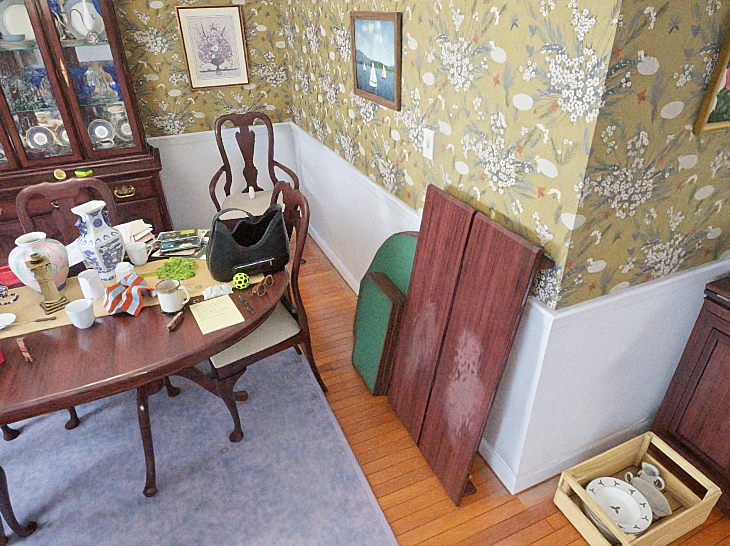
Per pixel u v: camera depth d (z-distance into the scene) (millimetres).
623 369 1790
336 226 3321
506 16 1350
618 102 1150
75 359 1490
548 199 1359
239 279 1804
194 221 3888
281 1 3365
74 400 1429
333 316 2976
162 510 1840
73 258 2004
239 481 1948
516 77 1369
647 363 1847
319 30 2782
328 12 2591
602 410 1878
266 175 3952
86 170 2913
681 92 1223
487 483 1925
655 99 1196
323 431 2169
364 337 2417
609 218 1341
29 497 1895
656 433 1985
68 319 1678
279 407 2304
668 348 1861
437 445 1916
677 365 1826
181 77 3365
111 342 1563
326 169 3247
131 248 2020
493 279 1516
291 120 3822
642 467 1863
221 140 3412
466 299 1658
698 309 1812
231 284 1866
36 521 1804
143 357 1493
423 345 1956
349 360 2608
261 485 1930
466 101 1616
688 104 1254
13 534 1759
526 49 1308
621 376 1810
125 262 1874
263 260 1893
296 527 1771
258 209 3294
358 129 2562
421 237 1902
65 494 1906
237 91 3558
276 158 3919
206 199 3844
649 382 1933
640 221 1406
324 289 3258
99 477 1974
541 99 1298
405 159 2129
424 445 2014
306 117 3418
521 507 1829
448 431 1832
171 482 1949
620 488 1772
